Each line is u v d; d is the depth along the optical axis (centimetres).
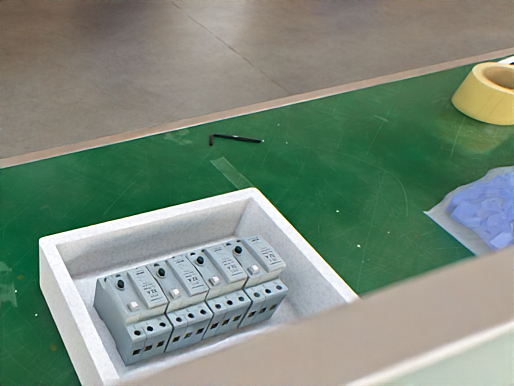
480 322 8.0
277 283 45.0
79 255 48.7
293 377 7.3
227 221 52.9
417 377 7.5
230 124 72.5
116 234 48.1
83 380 43.4
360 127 72.3
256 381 7.3
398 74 82.2
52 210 60.1
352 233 58.0
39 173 64.7
